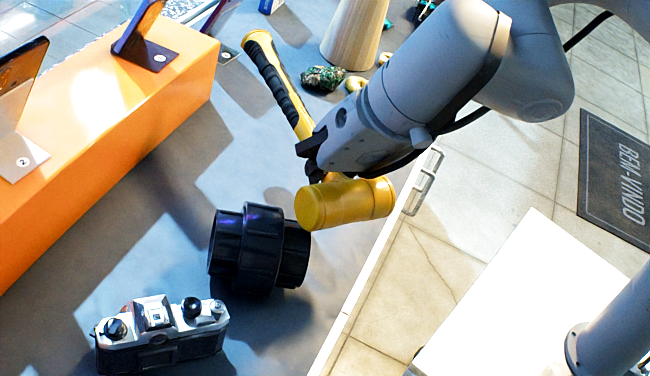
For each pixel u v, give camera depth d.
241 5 1.231
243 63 1.080
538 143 2.269
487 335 0.830
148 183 0.815
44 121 0.687
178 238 0.764
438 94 0.506
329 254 0.816
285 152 0.938
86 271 0.689
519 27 0.507
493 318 0.856
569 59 2.964
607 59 3.153
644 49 3.520
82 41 1.942
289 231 0.700
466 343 0.811
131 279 0.701
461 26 0.463
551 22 0.517
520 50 0.493
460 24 0.464
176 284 0.715
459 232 1.780
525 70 0.483
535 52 0.494
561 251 1.005
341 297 0.770
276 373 0.668
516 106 0.512
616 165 2.331
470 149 2.103
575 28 3.337
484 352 0.807
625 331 0.753
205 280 0.731
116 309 0.666
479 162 2.064
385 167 0.653
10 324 0.610
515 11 0.512
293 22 1.236
